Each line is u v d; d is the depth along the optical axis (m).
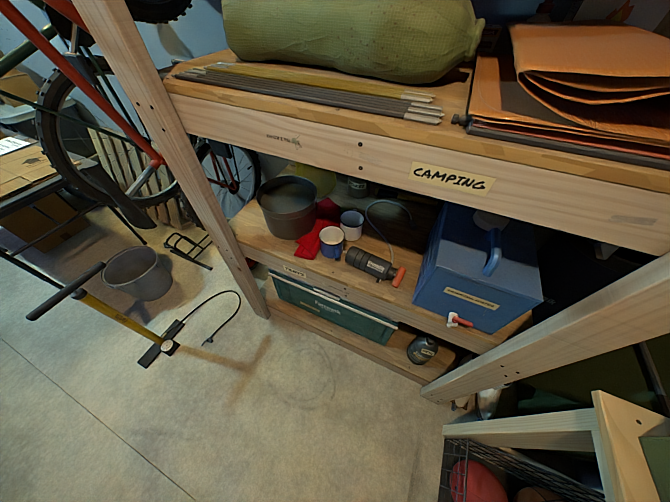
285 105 0.405
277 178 0.872
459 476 0.851
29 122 1.509
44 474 0.962
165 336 1.308
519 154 0.310
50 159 0.879
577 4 0.474
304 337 1.319
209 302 1.456
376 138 0.378
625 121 0.285
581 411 0.478
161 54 1.108
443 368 1.082
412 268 0.783
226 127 0.501
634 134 0.265
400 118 0.364
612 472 0.367
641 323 0.366
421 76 0.437
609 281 0.664
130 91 0.494
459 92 0.445
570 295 0.748
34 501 0.913
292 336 1.322
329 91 0.429
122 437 1.037
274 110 0.421
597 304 0.389
